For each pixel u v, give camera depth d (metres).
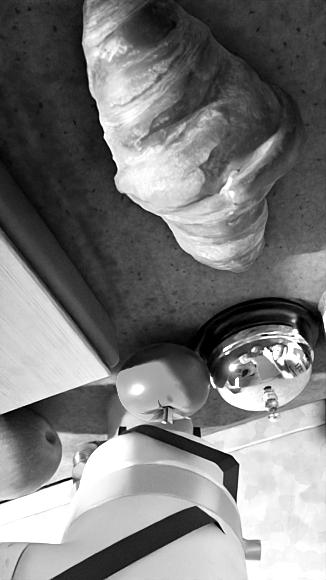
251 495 0.566
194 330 0.329
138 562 0.173
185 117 0.156
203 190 0.175
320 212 0.251
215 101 0.154
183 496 0.202
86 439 0.436
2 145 0.191
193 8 0.150
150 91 0.147
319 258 0.282
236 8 0.151
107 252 0.258
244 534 0.559
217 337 0.325
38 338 0.254
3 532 0.670
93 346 0.274
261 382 0.320
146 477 0.207
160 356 0.310
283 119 0.166
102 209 0.232
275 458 0.566
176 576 0.169
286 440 0.567
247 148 0.168
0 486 0.352
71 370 0.283
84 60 0.163
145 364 0.310
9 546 0.181
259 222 0.218
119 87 0.147
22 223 0.202
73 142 0.196
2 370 0.271
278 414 0.327
